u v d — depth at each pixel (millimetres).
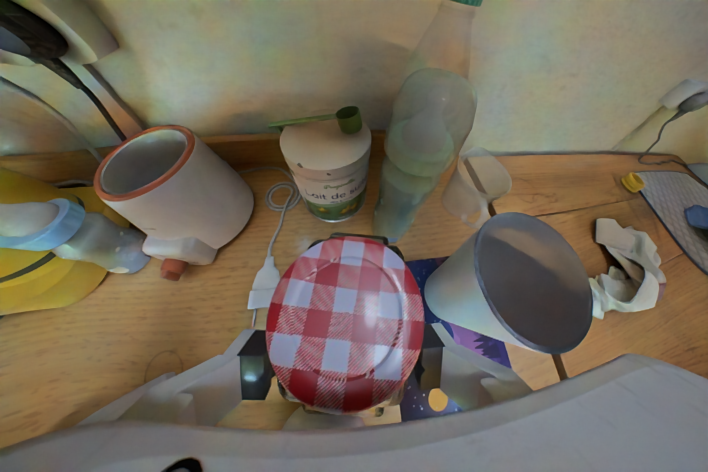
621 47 246
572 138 445
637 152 565
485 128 378
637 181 414
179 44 186
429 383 65
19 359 145
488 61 261
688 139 542
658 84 312
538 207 353
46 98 185
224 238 222
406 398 171
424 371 65
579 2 195
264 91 254
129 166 171
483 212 310
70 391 136
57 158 227
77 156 234
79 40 132
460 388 59
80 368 145
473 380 56
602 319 240
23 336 153
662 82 308
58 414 130
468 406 55
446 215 300
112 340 162
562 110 359
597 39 236
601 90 322
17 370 141
